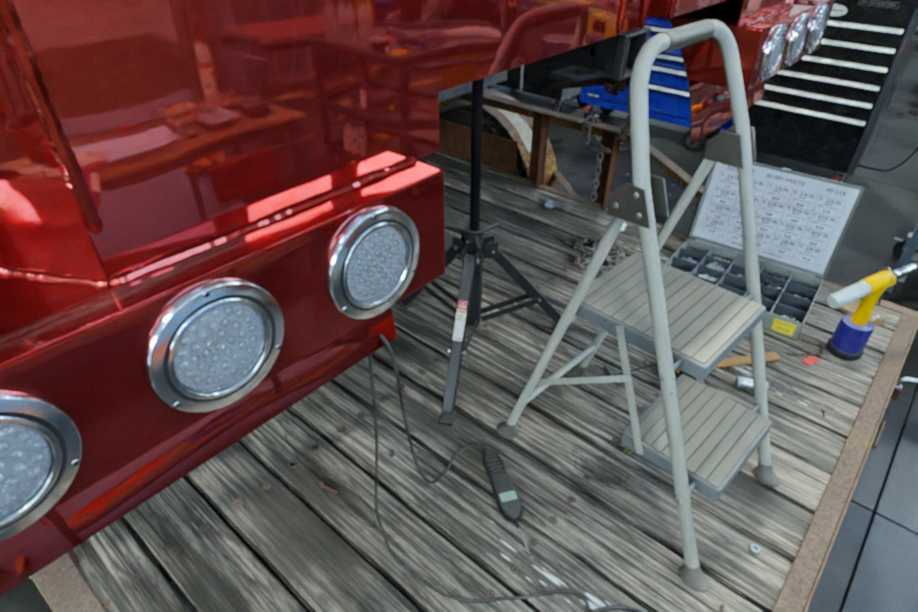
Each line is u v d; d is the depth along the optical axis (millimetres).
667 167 2189
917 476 1982
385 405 1547
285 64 557
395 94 676
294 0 538
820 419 1517
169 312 504
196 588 1145
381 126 679
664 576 1171
